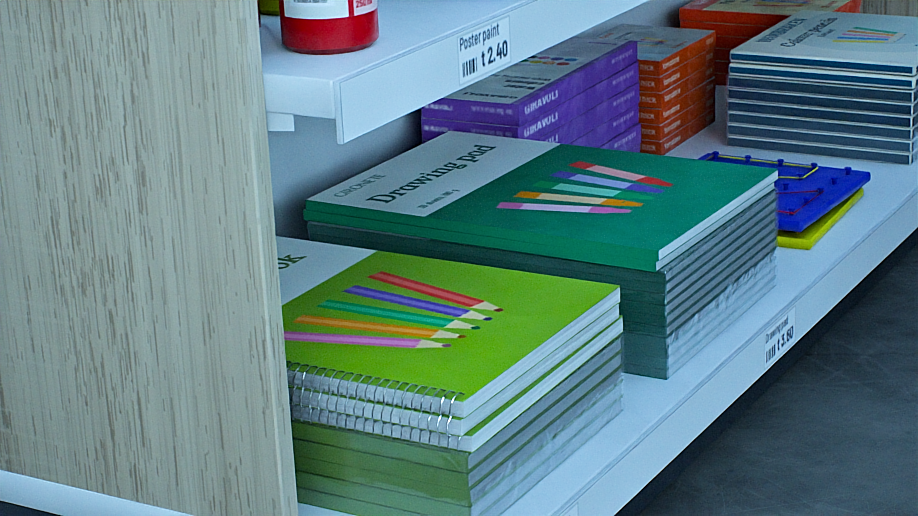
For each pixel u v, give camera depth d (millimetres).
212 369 1149
